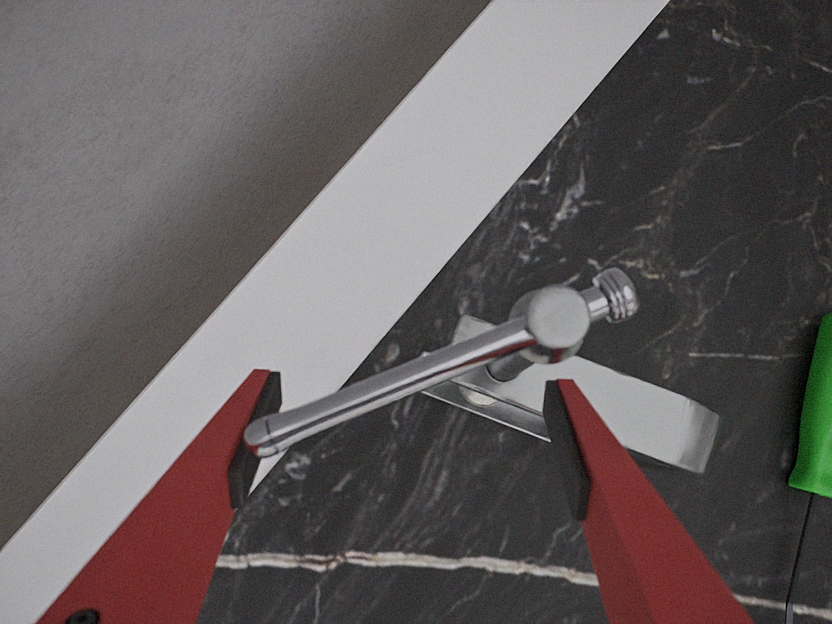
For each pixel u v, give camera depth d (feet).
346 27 1.255
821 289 1.040
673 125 1.071
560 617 0.966
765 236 1.050
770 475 1.000
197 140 1.093
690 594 0.261
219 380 1.004
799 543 0.960
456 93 1.074
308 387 1.005
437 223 1.044
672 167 1.062
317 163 1.609
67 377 1.287
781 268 1.043
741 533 0.987
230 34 0.972
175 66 0.918
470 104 1.072
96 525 0.972
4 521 1.516
